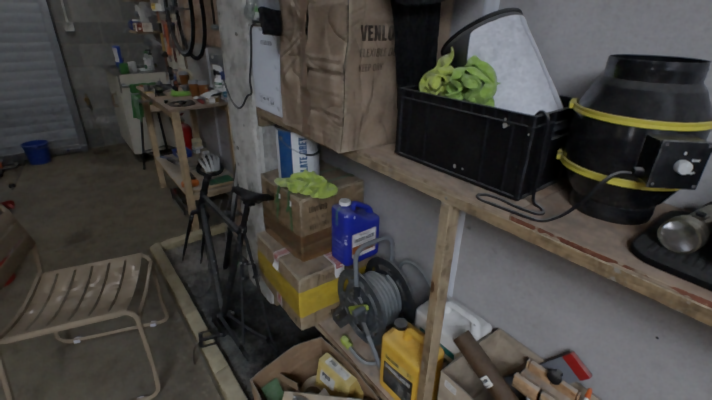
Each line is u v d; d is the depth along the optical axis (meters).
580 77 0.895
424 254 1.483
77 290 1.557
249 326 1.908
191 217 2.164
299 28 1.106
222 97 2.668
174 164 3.162
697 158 0.596
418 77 1.034
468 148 0.875
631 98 0.645
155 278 1.798
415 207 1.458
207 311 1.999
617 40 0.821
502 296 1.233
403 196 1.497
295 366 1.572
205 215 2.116
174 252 2.483
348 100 1.007
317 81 1.080
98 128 4.386
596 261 0.651
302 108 1.204
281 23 1.162
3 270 1.360
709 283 0.555
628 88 0.651
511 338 1.228
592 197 0.742
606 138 0.675
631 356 0.958
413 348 1.239
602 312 0.989
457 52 0.897
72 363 1.721
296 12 1.088
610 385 1.020
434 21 0.992
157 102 2.574
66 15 3.869
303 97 1.178
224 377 1.588
